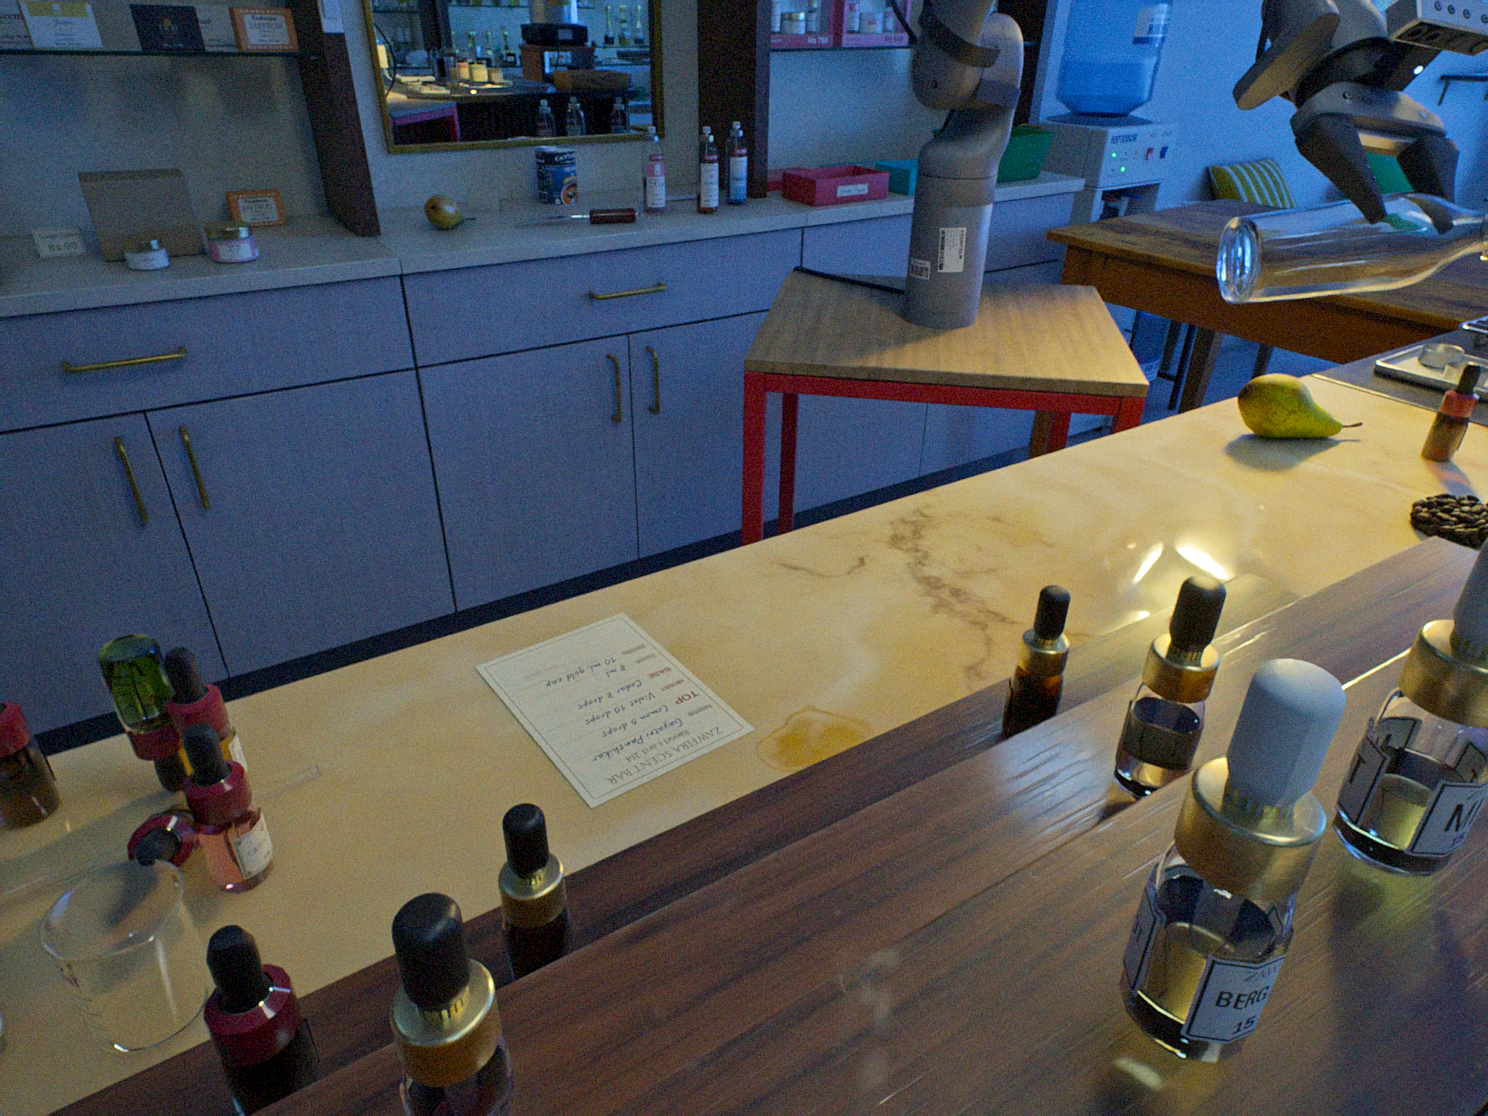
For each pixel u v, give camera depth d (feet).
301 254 5.733
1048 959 0.738
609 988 0.969
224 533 5.912
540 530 7.105
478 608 7.331
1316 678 0.550
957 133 3.666
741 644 2.045
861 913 1.051
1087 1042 0.681
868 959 0.735
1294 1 2.724
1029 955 0.740
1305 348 6.866
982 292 4.376
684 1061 0.905
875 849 1.129
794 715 1.846
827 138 8.649
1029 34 8.502
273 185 6.515
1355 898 0.795
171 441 5.541
